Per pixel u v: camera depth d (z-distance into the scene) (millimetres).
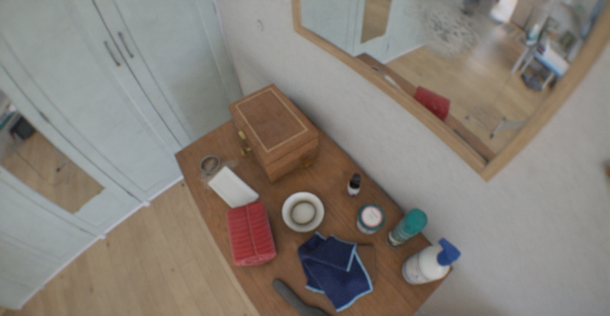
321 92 681
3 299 741
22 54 434
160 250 1399
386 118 509
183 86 1153
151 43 873
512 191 315
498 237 383
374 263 544
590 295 203
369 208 582
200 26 983
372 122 561
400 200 640
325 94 669
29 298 1039
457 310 656
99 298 1181
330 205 643
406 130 476
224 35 1119
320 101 716
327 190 666
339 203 646
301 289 534
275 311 507
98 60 739
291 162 659
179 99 1191
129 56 837
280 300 521
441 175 454
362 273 528
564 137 200
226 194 659
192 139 1458
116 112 964
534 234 300
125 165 1200
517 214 322
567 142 198
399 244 542
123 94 938
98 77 785
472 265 493
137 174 1307
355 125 631
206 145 756
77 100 765
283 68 796
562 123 196
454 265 562
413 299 509
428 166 475
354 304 512
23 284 905
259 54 901
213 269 1350
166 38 908
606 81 120
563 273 257
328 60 562
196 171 706
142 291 1247
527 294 354
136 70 907
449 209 481
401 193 618
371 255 554
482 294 502
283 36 668
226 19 984
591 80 138
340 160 715
